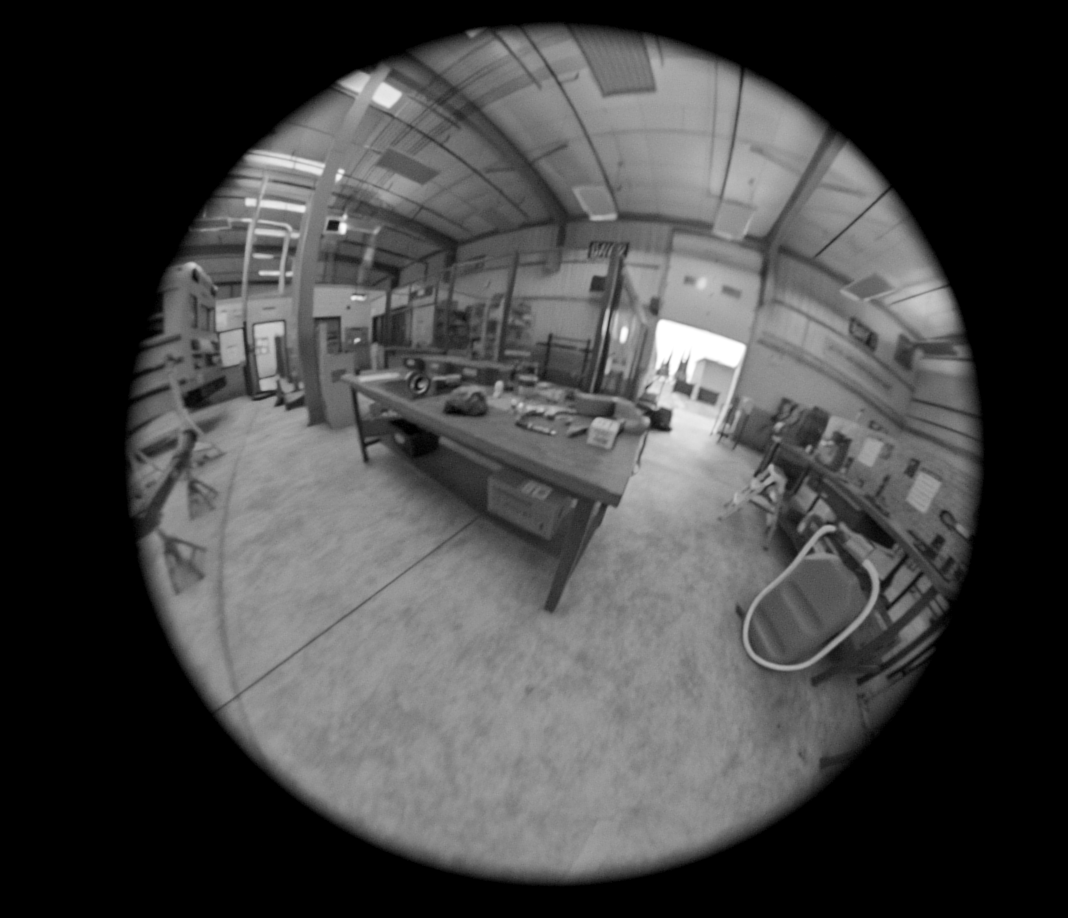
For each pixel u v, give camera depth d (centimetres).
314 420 200.8
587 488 47.7
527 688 55.3
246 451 107.7
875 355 184.3
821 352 302.0
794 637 44.6
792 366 367.9
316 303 369.2
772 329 366.4
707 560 126.3
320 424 204.4
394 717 31.3
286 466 118.9
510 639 73.3
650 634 80.0
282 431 164.5
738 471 303.0
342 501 113.8
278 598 42.7
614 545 134.5
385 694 37.4
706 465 297.8
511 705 48.2
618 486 47.3
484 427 65.4
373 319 565.5
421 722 33.6
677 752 28.6
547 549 101.1
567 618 86.5
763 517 183.3
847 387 278.6
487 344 484.5
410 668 50.4
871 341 180.1
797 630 44.9
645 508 176.8
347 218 232.9
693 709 43.9
